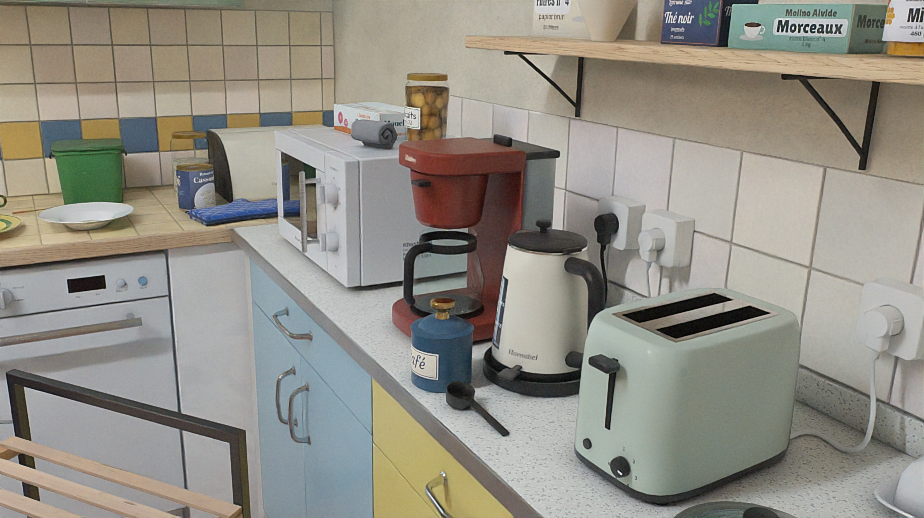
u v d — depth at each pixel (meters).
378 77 2.428
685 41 1.158
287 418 1.910
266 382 2.050
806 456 1.037
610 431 0.945
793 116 1.156
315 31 2.672
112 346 2.042
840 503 0.937
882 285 1.009
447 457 1.153
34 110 2.341
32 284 1.912
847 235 1.091
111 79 2.417
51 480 0.924
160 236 2.007
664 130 1.389
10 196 2.373
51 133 2.378
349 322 1.459
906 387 1.041
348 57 2.620
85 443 2.073
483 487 1.066
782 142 1.178
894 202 1.027
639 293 1.486
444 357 1.174
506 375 1.158
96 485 2.115
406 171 1.594
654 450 0.902
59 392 0.964
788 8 0.974
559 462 1.011
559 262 1.157
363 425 1.455
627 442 0.923
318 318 1.522
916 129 1.001
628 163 1.464
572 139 1.602
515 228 1.362
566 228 1.655
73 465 0.956
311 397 1.715
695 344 0.893
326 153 1.611
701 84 1.302
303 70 2.686
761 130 1.209
